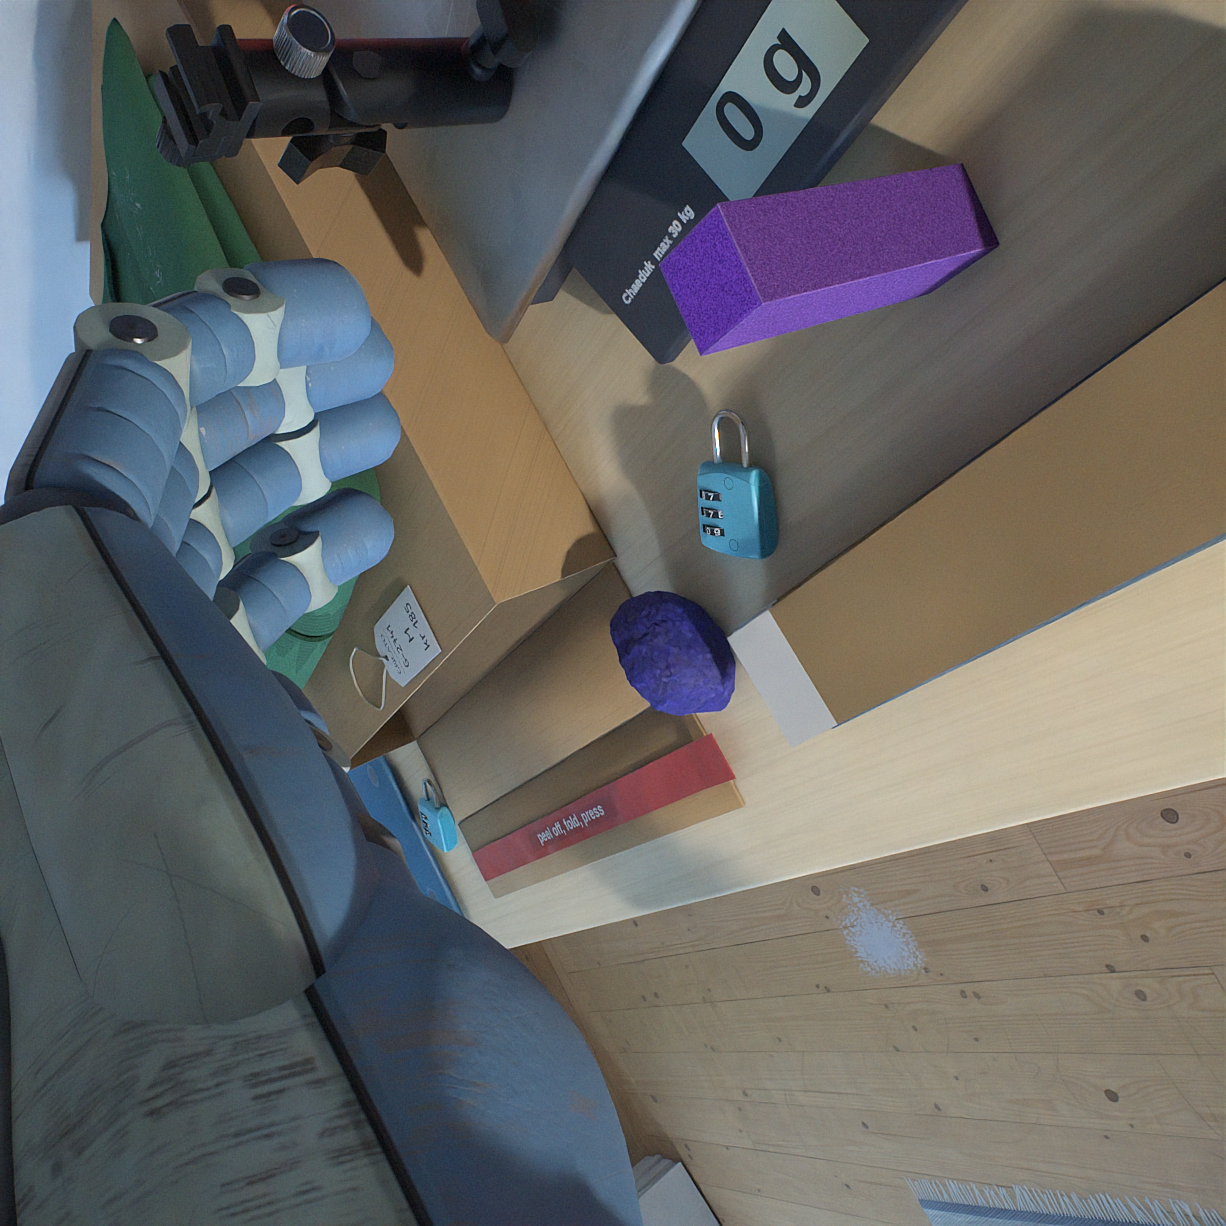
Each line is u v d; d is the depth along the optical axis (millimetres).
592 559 458
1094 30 244
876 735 375
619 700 500
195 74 289
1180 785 292
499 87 348
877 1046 1862
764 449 370
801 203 240
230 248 486
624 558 461
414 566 478
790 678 369
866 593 329
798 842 431
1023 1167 1673
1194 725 281
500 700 604
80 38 606
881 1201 2017
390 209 481
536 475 462
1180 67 233
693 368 385
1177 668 279
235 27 480
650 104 320
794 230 237
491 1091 63
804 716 369
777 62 286
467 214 397
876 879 1712
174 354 112
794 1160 2221
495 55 326
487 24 323
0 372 843
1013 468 274
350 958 66
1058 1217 1645
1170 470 244
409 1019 63
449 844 731
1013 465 274
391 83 324
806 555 372
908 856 1634
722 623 422
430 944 69
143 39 514
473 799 686
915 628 318
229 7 483
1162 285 250
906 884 1660
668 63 309
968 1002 1641
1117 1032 1434
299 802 72
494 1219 57
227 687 78
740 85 296
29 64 606
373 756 716
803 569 375
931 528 301
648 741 492
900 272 255
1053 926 1456
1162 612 277
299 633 548
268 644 165
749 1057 2225
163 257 496
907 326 308
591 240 363
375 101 324
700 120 310
